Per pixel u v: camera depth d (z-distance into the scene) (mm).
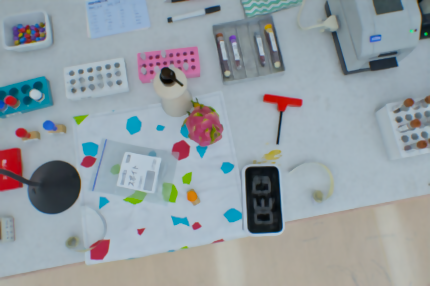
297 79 780
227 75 768
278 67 783
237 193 726
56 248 706
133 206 722
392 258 1504
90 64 762
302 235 1527
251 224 675
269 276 1492
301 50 795
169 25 811
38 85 776
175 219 716
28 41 790
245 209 681
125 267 1504
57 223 717
